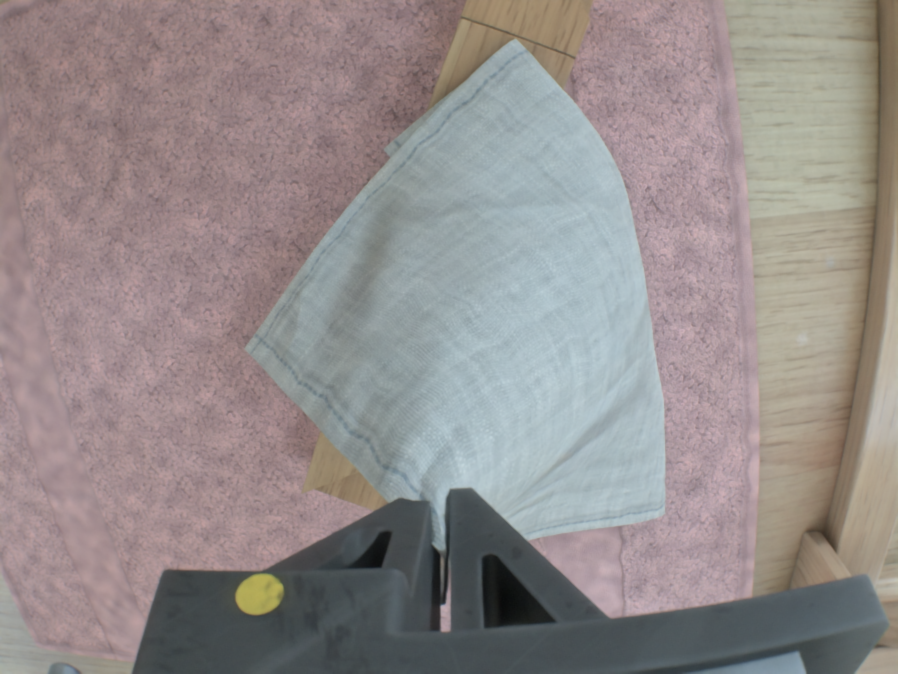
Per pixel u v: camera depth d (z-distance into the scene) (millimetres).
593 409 176
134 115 231
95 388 265
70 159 237
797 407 251
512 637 68
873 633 63
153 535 285
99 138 234
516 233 170
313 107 227
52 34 222
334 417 144
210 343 255
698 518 264
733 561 269
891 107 205
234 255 244
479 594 102
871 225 228
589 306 166
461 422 131
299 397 157
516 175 185
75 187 240
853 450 245
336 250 186
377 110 226
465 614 99
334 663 67
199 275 247
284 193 236
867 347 236
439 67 220
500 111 190
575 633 68
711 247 232
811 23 208
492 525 114
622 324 180
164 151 234
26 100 230
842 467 254
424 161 193
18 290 254
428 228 176
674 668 63
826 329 241
